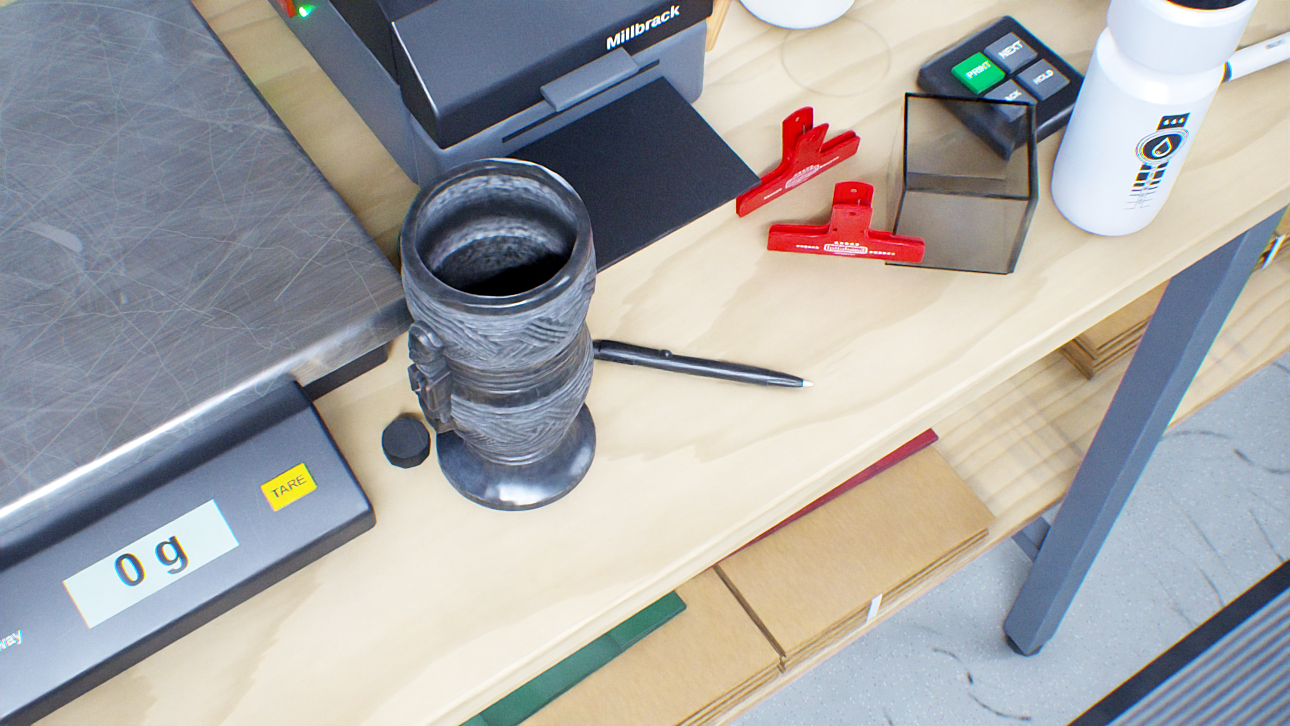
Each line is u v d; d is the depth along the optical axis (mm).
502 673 902
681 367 1001
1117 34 948
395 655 906
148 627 878
